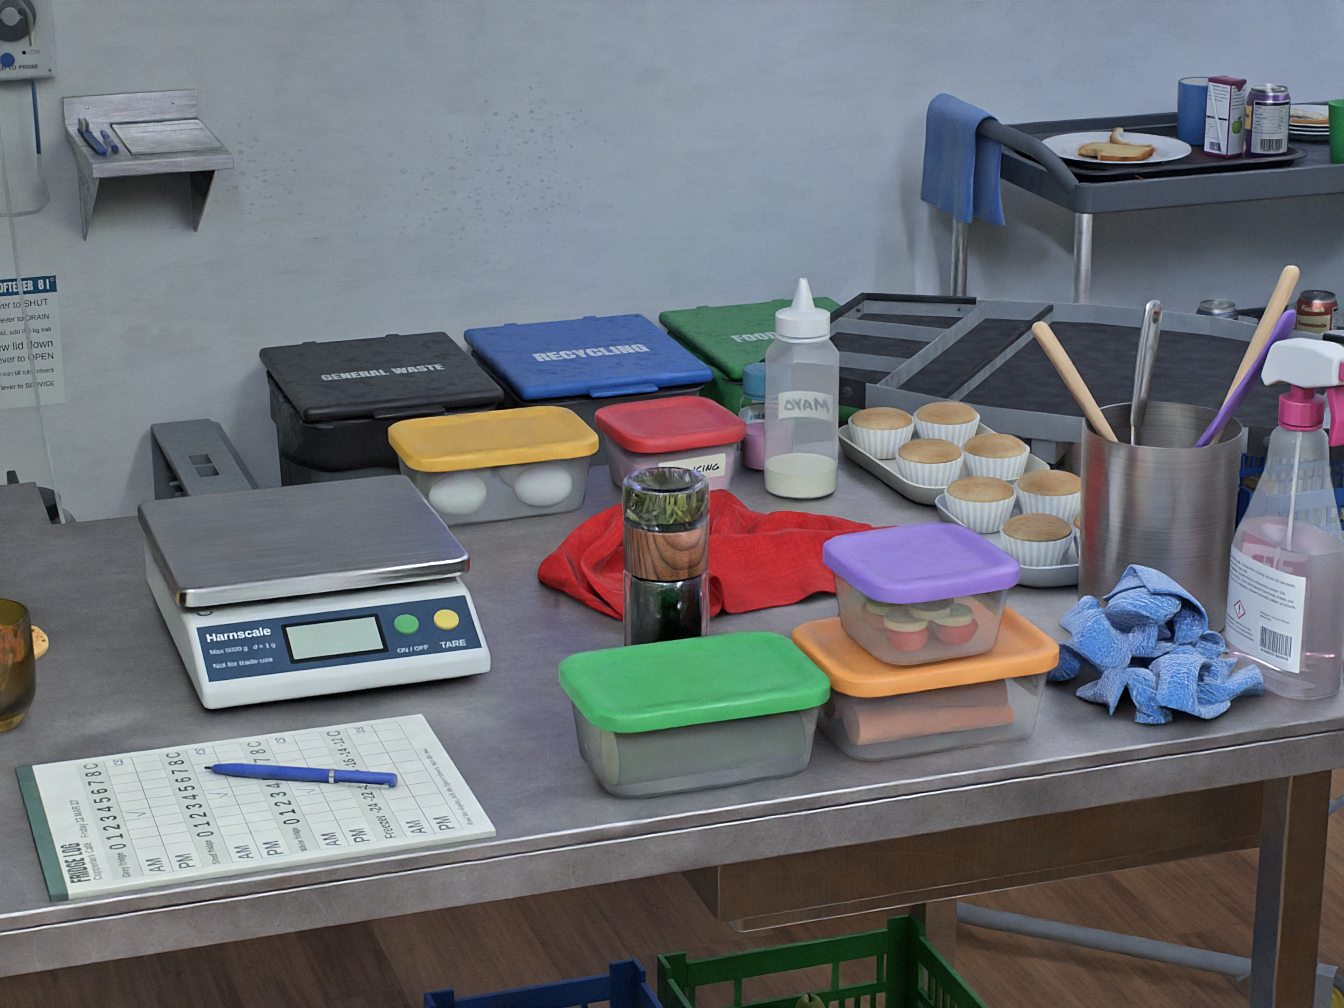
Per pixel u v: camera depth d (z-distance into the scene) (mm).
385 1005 3458
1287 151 4177
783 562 2323
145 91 4012
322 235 4163
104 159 3749
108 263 4071
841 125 4382
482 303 4278
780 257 4417
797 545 2332
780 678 1946
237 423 4210
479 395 3888
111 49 3978
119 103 3999
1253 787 2182
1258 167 4150
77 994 3488
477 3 4131
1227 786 2173
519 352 4079
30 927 1766
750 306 4326
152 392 4152
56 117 3982
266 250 4142
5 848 1846
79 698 2090
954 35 4397
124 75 3995
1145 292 4654
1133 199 3982
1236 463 2164
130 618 2249
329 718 2052
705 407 2584
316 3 4053
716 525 2356
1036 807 1987
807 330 2481
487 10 4139
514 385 3946
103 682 2120
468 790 1918
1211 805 2174
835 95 4363
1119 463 2147
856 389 3423
